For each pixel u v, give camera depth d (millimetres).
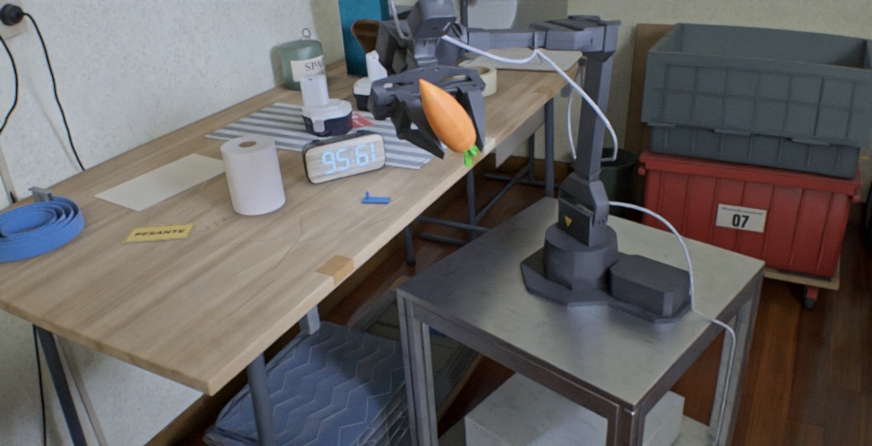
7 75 1182
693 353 1075
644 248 1309
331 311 2198
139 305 881
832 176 1837
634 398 951
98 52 1342
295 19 1839
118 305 884
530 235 1386
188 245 1019
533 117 2612
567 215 1197
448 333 1189
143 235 1056
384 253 2445
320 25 1936
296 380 1553
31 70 1222
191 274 942
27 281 956
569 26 1014
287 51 1686
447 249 2502
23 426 1315
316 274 917
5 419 1276
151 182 1247
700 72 1862
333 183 1188
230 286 906
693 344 1056
